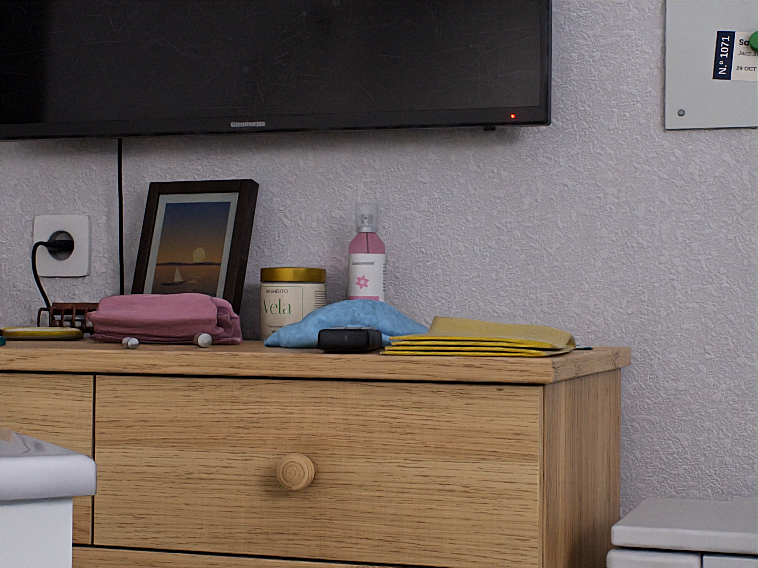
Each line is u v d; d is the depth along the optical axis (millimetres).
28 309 1985
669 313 1722
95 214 1956
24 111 1889
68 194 1969
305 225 1864
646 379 1729
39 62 1883
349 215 1846
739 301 1698
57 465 714
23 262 1989
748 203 1696
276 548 1377
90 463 723
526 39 1688
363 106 1747
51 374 1454
